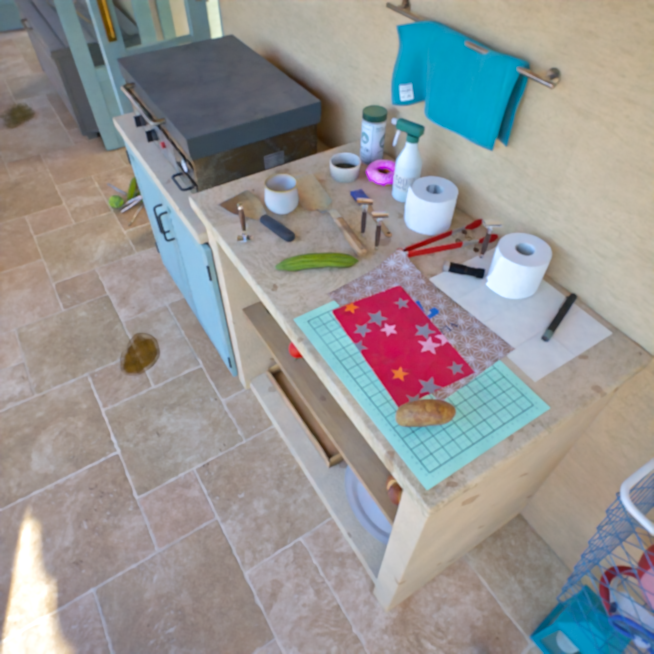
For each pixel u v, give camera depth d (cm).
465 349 104.0
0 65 403.1
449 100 114.8
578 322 109.6
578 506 144.6
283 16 173.6
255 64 171.8
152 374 208.8
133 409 197.9
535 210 115.0
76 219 275.4
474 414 94.1
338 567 160.8
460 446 89.8
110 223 273.5
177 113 148.8
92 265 251.6
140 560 161.6
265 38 190.9
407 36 117.1
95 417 195.4
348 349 103.8
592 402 98.7
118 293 239.0
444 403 89.6
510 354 103.7
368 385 98.1
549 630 137.5
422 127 123.0
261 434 191.3
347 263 118.3
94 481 178.5
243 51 178.8
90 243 262.5
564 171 104.5
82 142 328.0
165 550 163.6
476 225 130.0
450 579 158.8
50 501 173.7
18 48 425.7
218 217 132.4
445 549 131.7
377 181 140.6
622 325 107.6
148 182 190.3
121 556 162.3
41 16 320.1
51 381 206.0
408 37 116.9
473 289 115.9
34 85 380.6
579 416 110.1
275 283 116.6
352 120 163.3
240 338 180.5
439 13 115.7
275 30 182.1
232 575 158.9
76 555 162.3
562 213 109.1
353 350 103.7
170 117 147.1
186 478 179.6
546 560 162.8
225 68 169.5
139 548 164.0
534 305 112.8
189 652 145.4
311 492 176.7
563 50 94.4
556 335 107.1
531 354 103.7
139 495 175.4
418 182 126.9
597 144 96.1
